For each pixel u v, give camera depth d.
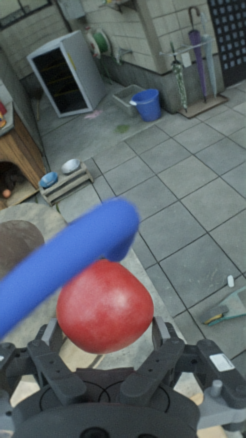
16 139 1.748
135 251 1.444
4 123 1.669
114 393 0.107
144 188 1.743
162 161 1.863
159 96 2.284
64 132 2.723
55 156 2.437
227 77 2.227
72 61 2.415
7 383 0.121
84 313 0.162
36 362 0.128
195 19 1.746
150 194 1.688
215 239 1.322
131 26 1.883
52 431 0.059
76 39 2.439
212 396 0.107
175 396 0.103
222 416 0.095
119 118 2.510
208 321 1.009
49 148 2.596
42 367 0.117
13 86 2.712
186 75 2.049
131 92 2.723
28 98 4.014
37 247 0.437
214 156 1.723
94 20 2.557
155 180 1.758
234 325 1.014
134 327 0.169
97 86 2.866
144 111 2.198
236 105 2.053
